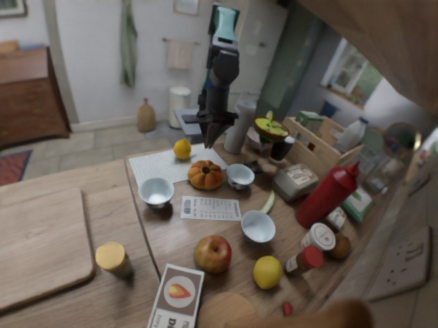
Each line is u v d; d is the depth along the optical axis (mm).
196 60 2076
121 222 361
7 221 256
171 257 336
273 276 297
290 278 353
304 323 91
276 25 1594
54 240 271
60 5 959
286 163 688
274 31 1643
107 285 265
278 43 1834
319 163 582
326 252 421
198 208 439
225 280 326
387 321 118
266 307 300
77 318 211
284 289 333
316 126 647
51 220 295
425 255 142
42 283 214
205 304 275
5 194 307
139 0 1280
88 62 1449
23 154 1407
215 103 396
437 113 300
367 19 87
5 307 164
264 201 509
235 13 425
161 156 544
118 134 2019
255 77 2017
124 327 225
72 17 1084
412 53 96
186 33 1759
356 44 171
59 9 977
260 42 1680
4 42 961
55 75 1447
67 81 1447
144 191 399
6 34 959
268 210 472
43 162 1424
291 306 288
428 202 262
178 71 2070
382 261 244
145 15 1414
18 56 1032
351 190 340
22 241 245
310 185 516
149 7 1373
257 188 542
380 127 1848
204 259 290
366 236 445
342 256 383
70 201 339
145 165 501
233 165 517
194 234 386
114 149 1810
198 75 2251
